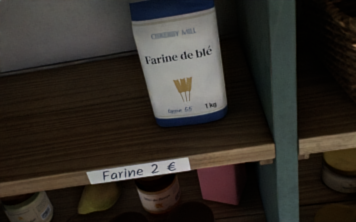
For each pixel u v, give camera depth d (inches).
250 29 21.32
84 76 28.41
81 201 32.64
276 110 17.68
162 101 20.02
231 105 21.86
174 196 31.11
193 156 19.01
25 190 20.22
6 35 29.37
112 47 29.89
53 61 30.54
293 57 16.23
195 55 18.48
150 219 31.72
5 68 30.88
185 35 17.99
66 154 20.92
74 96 26.17
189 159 19.11
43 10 28.32
